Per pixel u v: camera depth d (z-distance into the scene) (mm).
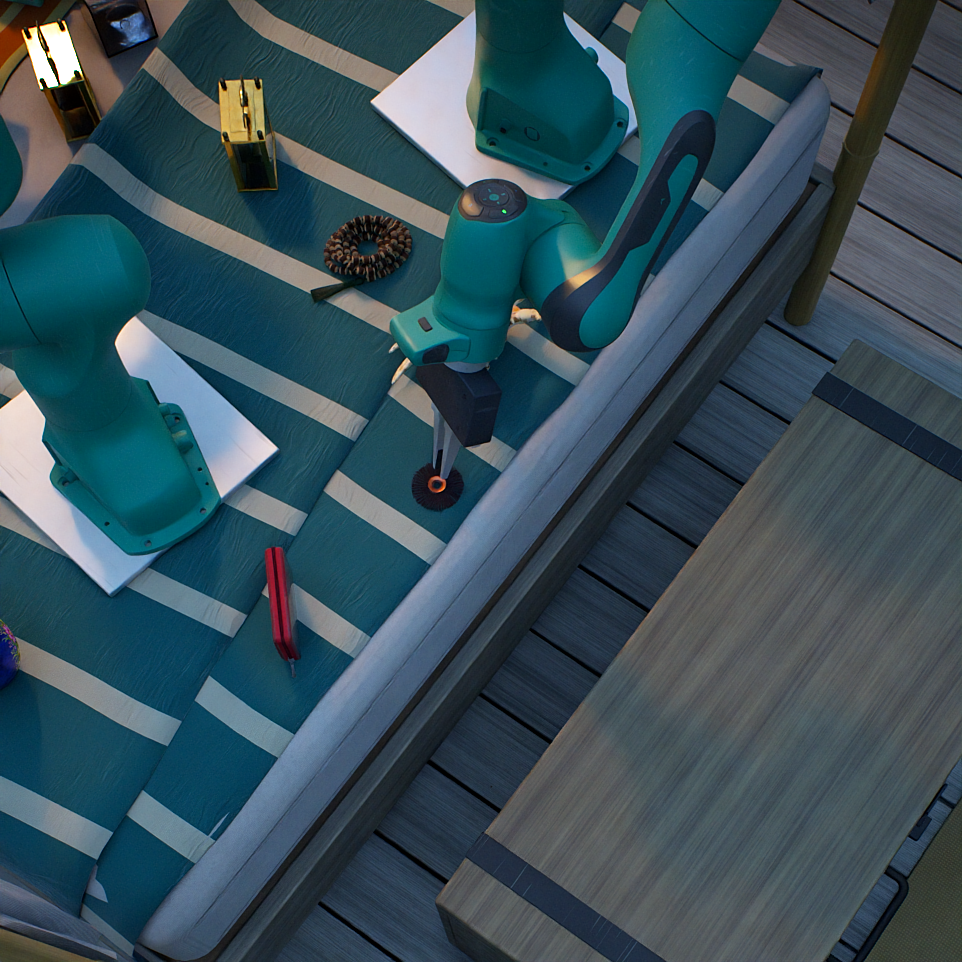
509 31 1681
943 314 2422
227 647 1660
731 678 1762
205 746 1624
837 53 2573
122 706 1637
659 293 1802
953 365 2395
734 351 2154
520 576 1912
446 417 1594
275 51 1897
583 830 1706
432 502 1704
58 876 1592
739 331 2093
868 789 1719
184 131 1855
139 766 1616
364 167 1849
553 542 1927
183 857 1588
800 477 1842
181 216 1827
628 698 1755
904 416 1866
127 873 1581
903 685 1758
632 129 1848
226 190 1838
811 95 1882
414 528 1704
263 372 1764
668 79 1323
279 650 1610
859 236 2468
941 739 1737
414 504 1713
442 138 1845
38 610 1673
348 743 1698
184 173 1844
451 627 1791
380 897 2136
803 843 1700
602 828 1706
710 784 1722
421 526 1705
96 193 1802
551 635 2259
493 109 1794
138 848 1589
